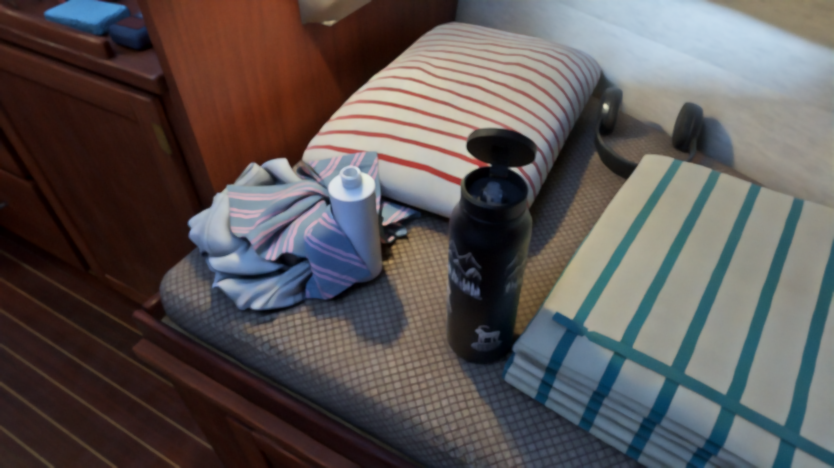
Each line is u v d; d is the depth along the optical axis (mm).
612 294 575
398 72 858
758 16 826
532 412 577
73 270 1517
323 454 657
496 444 556
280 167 769
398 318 663
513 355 596
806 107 828
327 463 649
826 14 757
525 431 563
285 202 711
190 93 713
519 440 556
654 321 547
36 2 855
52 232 1277
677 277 588
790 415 481
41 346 1339
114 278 1283
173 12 652
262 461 815
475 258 499
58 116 890
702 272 595
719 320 551
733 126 909
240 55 766
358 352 630
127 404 1228
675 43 949
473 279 519
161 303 772
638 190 704
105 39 704
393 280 705
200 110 737
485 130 462
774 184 881
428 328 652
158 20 638
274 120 875
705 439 483
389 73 865
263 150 876
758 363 518
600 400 532
